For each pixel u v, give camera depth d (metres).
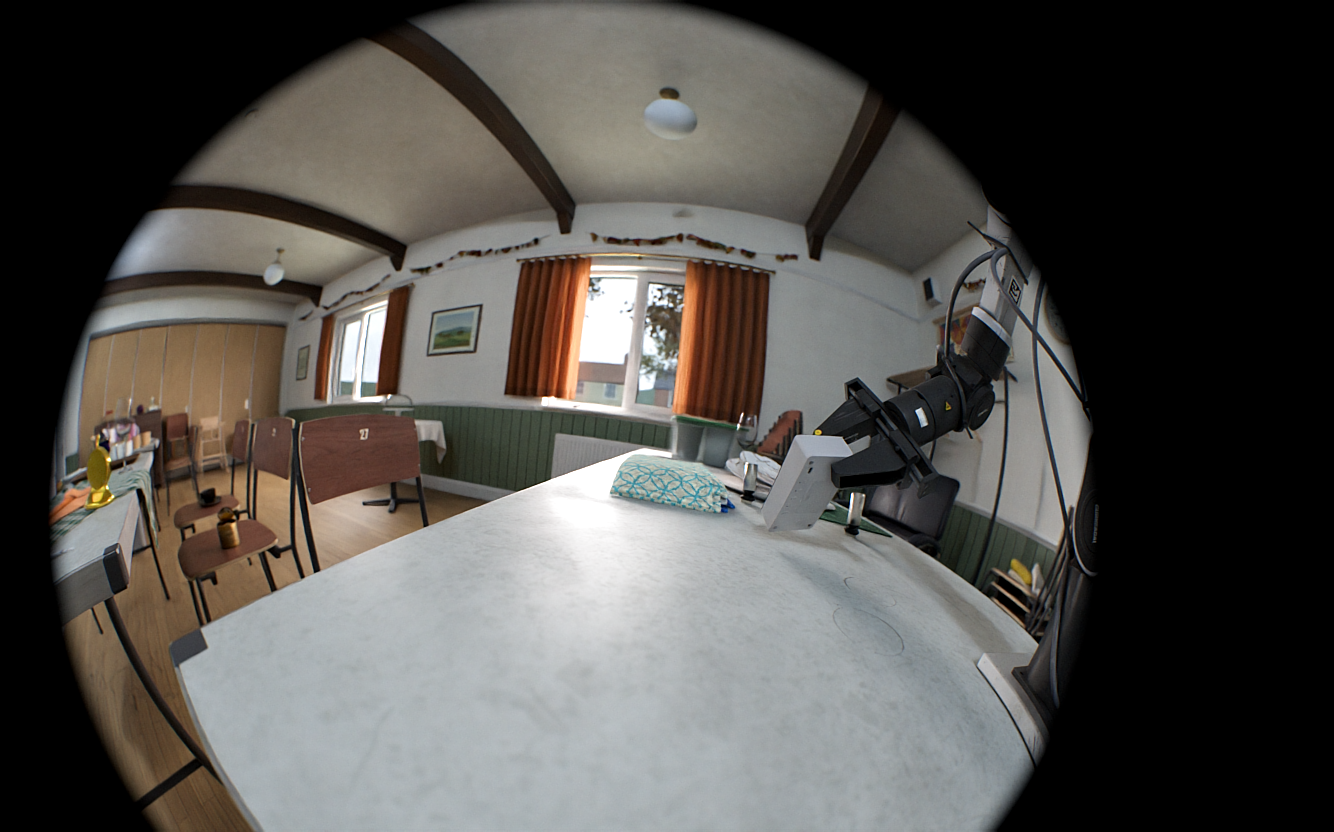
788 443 1.601
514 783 0.072
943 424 0.156
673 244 1.948
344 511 2.251
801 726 0.091
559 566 0.219
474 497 3.092
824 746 0.078
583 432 2.606
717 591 0.205
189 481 2.301
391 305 2.816
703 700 0.111
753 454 0.819
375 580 0.164
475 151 1.241
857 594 0.208
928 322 1.176
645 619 0.167
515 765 0.078
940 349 0.147
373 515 2.264
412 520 2.283
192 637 0.068
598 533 0.294
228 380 2.870
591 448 2.524
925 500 0.887
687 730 0.096
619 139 1.120
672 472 0.474
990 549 0.734
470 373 2.806
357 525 2.026
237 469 3.193
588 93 0.682
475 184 1.687
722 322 1.955
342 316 3.221
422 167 1.316
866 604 0.190
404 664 0.110
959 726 0.052
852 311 1.595
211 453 2.903
